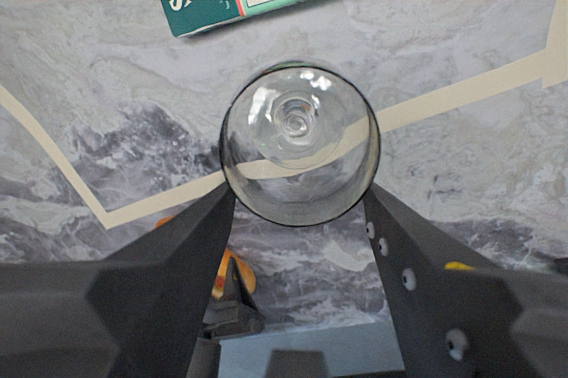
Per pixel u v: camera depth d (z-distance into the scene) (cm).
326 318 45.3
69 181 40.4
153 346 7.4
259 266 42.2
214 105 31.4
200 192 37.4
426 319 7.8
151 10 27.7
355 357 182.5
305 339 181.4
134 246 8.1
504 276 5.2
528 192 30.2
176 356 8.6
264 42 27.6
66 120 35.5
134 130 34.6
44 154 38.8
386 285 10.4
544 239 32.6
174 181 37.3
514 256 34.3
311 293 43.1
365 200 12.3
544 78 25.1
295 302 44.7
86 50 30.7
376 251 11.1
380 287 40.3
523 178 29.6
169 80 30.9
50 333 5.7
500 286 5.1
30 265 5.5
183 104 32.0
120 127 34.7
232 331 32.5
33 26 30.5
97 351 5.9
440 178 31.2
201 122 32.7
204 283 10.2
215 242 10.7
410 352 8.8
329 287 41.9
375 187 11.5
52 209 43.9
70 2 28.7
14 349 6.0
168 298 7.9
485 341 5.5
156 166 36.6
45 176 40.8
